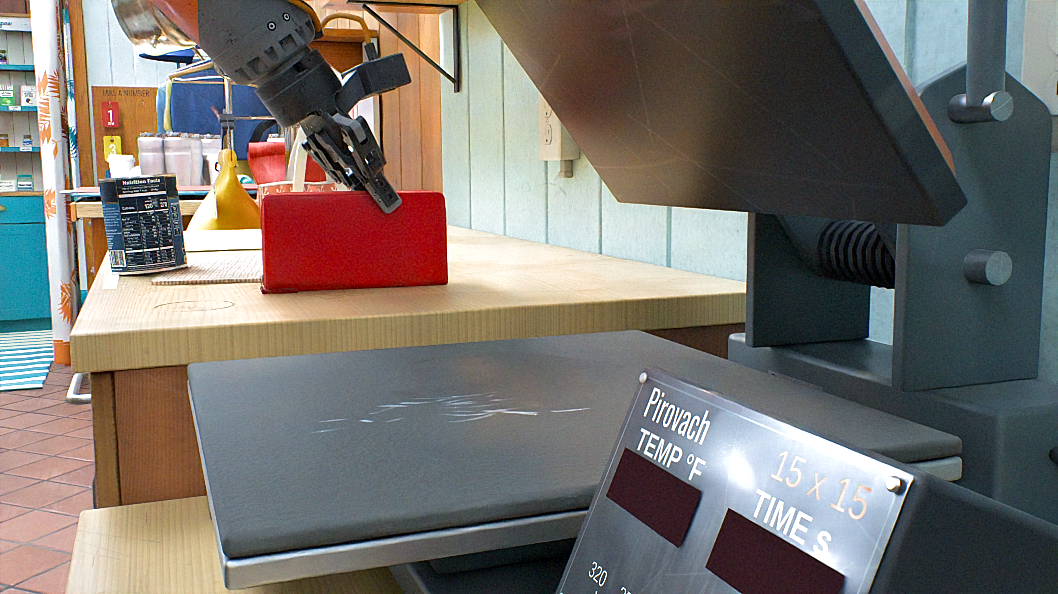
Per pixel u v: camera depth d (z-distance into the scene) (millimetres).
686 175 712
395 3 1927
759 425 314
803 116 540
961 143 634
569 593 376
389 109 2587
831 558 267
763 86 551
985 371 663
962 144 634
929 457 526
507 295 979
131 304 939
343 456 506
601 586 359
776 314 803
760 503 300
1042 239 667
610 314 941
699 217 1159
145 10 1025
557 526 452
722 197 691
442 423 569
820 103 519
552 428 556
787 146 575
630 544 353
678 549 327
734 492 312
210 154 3451
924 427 552
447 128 2103
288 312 879
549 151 1481
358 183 1046
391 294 994
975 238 647
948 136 630
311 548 415
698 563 315
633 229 1319
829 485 277
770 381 670
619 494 369
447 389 654
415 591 569
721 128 622
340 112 975
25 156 6167
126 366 794
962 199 513
